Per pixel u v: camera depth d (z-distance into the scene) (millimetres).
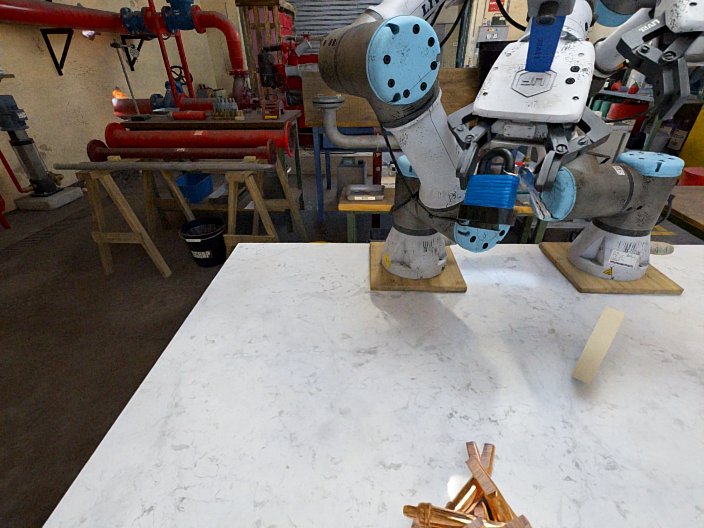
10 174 3088
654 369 457
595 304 577
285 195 2629
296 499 331
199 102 4551
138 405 424
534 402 417
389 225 2882
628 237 589
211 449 374
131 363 1618
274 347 505
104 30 4060
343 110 2246
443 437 381
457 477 345
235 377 459
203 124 2369
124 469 358
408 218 593
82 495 337
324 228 2761
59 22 3455
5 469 1205
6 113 2951
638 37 318
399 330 531
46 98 3650
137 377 1546
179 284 2181
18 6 3042
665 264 681
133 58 4845
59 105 3800
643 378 445
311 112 2269
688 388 431
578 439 377
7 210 3297
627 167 547
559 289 615
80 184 4000
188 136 2213
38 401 1445
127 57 4785
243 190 3009
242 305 592
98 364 1616
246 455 368
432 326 538
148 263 2414
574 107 313
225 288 637
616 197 538
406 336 520
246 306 590
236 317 565
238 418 406
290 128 2177
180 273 2293
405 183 518
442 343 506
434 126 383
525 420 397
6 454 1252
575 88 320
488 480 304
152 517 320
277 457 366
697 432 381
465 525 268
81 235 2825
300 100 4272
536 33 320
